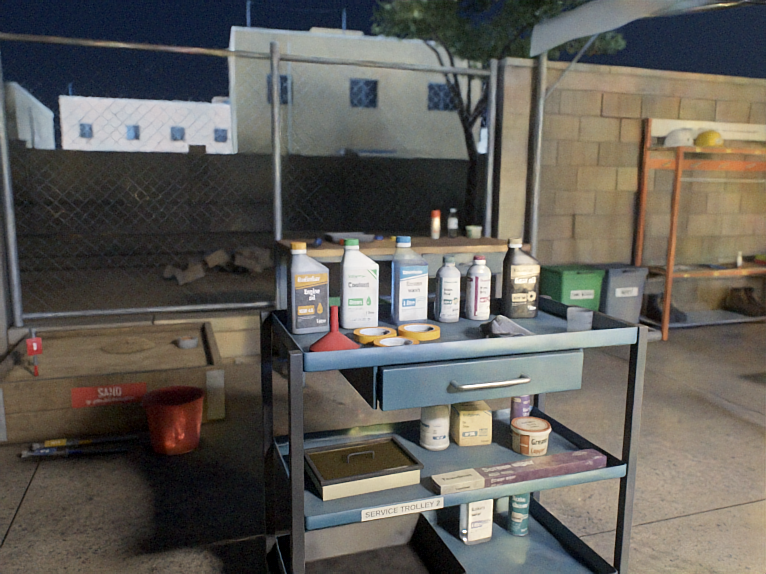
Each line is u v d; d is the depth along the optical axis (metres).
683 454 2.939
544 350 1.490
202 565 2.050
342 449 1.678
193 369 3.188
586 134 5.101
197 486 2.579
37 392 2.968
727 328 5.551
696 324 5.190
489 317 1.850
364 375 1.431
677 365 4.392
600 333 1.534
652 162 5.233
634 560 2.105
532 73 4.855
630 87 5.164
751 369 4.316
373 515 1.410
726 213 5.718
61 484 2.582
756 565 2.085
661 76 5.223
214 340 3.749
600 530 2.285
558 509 2.429
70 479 2.626
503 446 1.807
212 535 2.224
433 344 1.390
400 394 1.370
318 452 1.660
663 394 3.779
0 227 3.932
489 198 4.986
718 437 3.143
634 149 5.275
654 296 5.287
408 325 1.648
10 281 3.988
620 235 5.370
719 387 3.923
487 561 1.807
